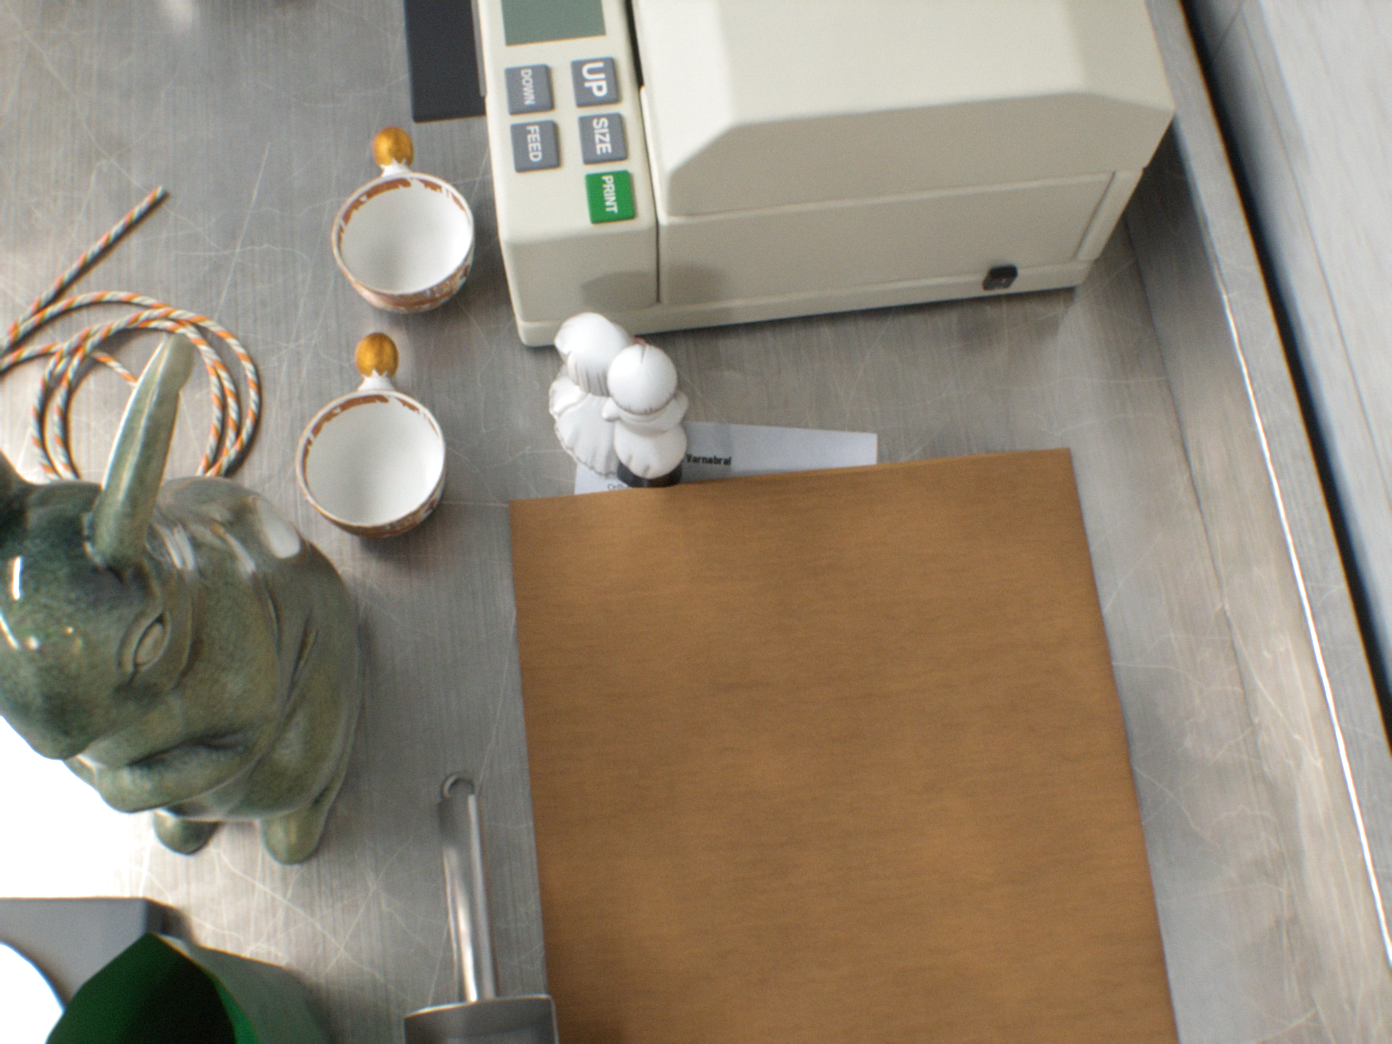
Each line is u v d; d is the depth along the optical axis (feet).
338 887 2.076
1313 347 2.072
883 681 2.168
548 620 2.190
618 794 2.115
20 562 1.368
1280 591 2.004
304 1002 1.947
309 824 2.054
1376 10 1.784
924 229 2.115
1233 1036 2.022
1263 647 2.079
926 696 2.162
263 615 1.688
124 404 2.296
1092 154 1.981
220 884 2.075
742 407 2.302
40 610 1.364
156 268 2.369
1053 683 2.166
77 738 1.439
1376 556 1.966
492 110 2.065
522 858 2.091
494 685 2.166
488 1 2.118
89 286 2.358
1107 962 2.046
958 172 1.984
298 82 2.477
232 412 2.278
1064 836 2.098
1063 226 2.156
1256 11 2.101
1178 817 2.115
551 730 2.140
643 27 1.974
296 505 2.248
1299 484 1.991
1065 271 2.289
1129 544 2.240
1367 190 1.869
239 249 2.380
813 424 2.294
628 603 2.200
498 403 2.301
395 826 2.103
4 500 1.406
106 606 1.390
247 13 2.520
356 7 2.524
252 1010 1.682
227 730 1.676
